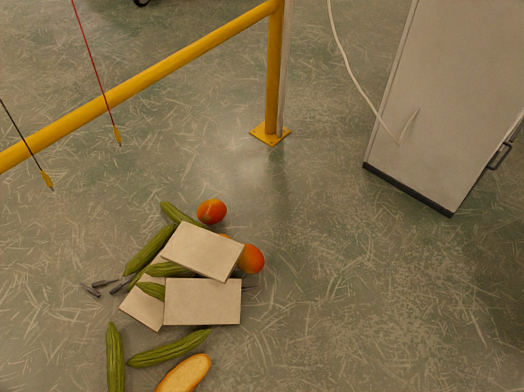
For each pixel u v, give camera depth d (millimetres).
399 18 1891
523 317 1061
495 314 1064
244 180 1312
